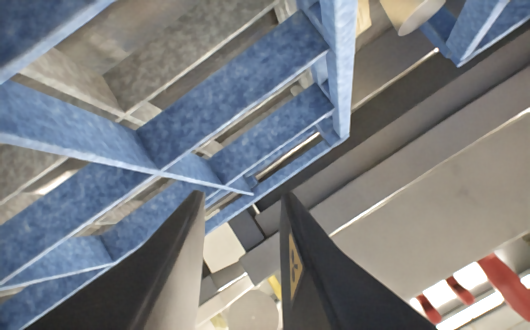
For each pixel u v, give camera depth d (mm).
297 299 66
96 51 241
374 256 560
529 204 521
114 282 53
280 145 327
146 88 227
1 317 357
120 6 222
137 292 51
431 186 552
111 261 340
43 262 274
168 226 69
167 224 70
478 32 338
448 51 414
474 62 600
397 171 542
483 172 538
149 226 341
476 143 545
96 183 224
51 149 141
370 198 546
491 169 536
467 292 532
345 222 551
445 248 539
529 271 4714
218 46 223
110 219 380
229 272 662
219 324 884
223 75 218
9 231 231
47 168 233
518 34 591
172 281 58
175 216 73
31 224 229
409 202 557
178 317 63
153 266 56
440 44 420
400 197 560
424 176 556
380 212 565
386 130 568
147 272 55
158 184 504
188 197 83
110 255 344
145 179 218
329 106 323
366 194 548
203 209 87
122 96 230
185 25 228
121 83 231
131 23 237
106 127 191
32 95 150
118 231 347
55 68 184
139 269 56
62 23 99
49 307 349
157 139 221
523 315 546
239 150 334
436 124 538
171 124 220
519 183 527
